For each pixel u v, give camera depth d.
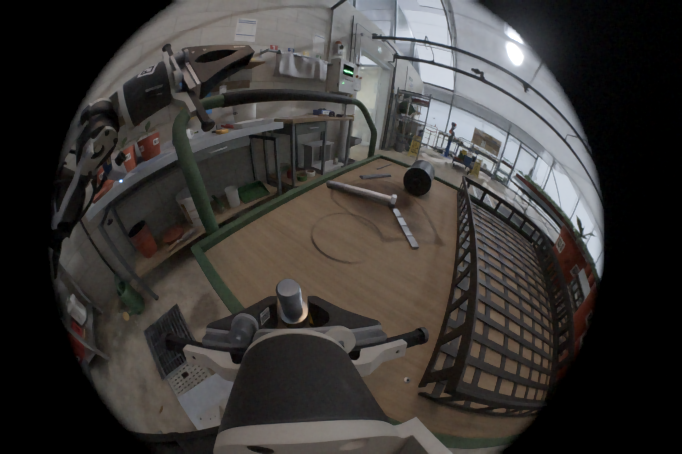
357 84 1.954
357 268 0.228
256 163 1.624
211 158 1.197
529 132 2.137
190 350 0.061
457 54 1.160
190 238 0.990
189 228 1.065
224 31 0.476
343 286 0.207
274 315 0.142
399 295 0.199
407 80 3.379
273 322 0.140
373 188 0.410
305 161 2.038
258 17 0.528
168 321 0.774
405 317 0.176
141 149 0.548
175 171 0.969
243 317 0.083
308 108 1.734
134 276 0.616
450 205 0.395
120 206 0.623
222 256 0.225
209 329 0.080
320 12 0.782
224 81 0.859
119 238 0.674
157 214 0.967
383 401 0.106
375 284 0.210
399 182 0.459
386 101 3.083
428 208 0.365
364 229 0.290
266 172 1.752
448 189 0.483
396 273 0.224
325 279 0.213
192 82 0.079
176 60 0.053
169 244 0.910
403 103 3.518
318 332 0.071
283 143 1.763
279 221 0.291
